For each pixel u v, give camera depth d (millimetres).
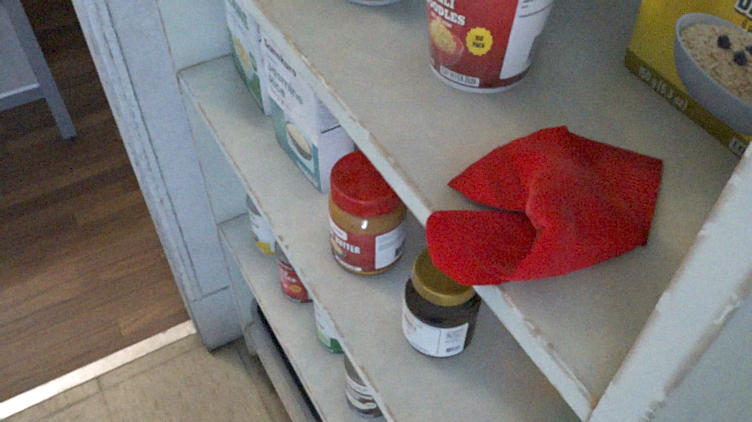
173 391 1441
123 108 976
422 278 555
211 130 837
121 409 1410
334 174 617
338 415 919
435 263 317
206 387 1449
